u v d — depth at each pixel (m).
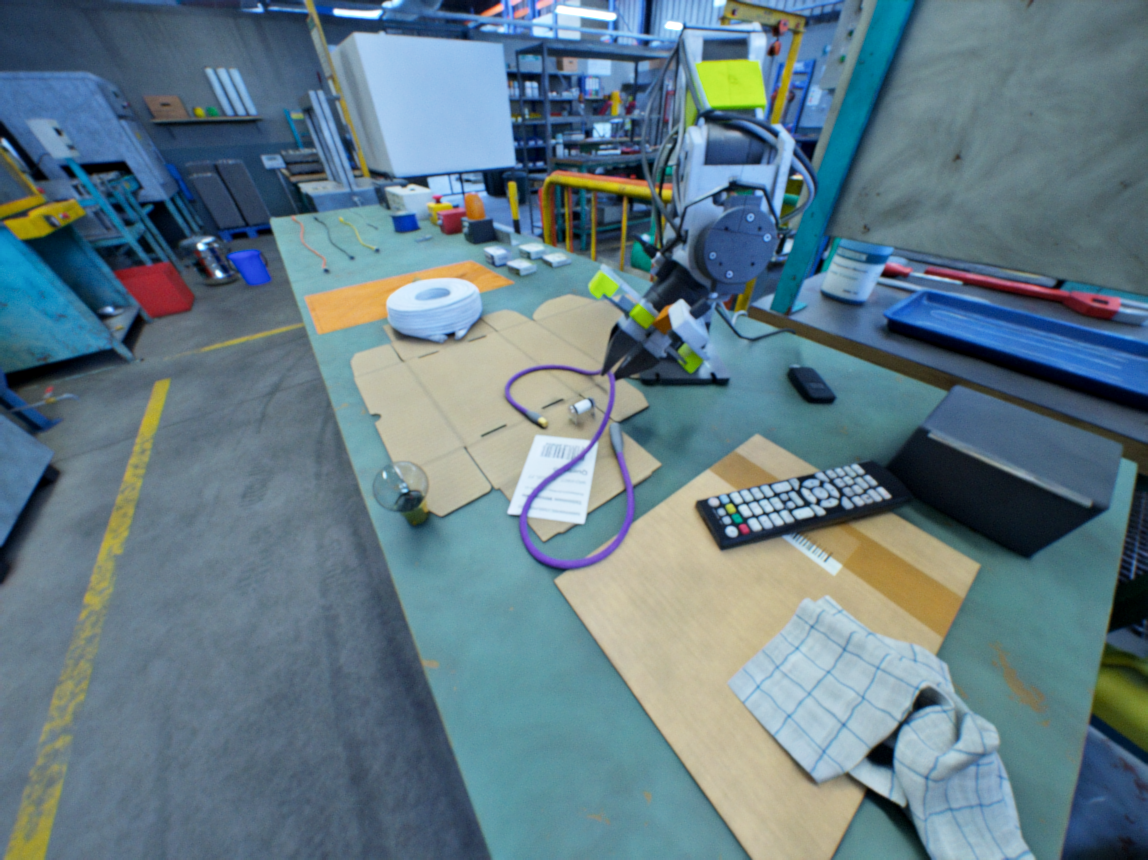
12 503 1.298
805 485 0.334
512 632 0.266
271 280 3.586
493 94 3.161
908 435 0.416
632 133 4.877
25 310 1.992
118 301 2.712
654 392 0.494
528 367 0.547
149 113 4.410
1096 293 1.368
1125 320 0.619
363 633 1.054
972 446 0.298
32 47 3.741
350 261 1.020
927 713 0.195
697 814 0.193
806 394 0.470
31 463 1.438
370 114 2.902
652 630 0.261
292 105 5.091
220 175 4.976
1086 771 0.469
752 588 0.283
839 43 1.530
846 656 0.233
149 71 4.252
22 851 0.732
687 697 0.230
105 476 1.565
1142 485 0.439
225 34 4.437
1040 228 0.407
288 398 1.990
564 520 0.335
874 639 0.240
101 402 2.008
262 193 5.378
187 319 2.887
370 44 2.554
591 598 0.280
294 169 3.175
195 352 2.442
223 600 1.136
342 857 0.725
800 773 0.202
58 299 2.043
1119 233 0.367
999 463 0.282
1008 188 0.414
